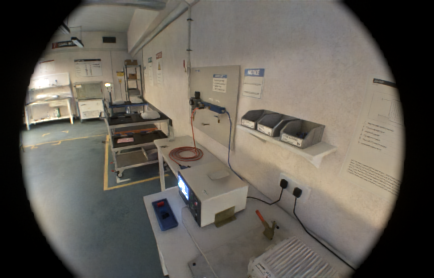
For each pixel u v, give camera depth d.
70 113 5.118
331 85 0.634
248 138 1.134
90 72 5.558
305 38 0.685
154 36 2.808
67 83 5.247
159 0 1.629
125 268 1.302
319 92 0.683
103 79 5.873
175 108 2.400
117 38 5.617
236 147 1.268
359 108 0.558
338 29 0.558
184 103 2.063
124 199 2.126
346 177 0.629
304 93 0.745
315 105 0.709
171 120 2.623
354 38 0.516
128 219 1.823
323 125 0.662
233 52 1.125
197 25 1.489
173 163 1.378
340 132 0.634
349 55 0.550
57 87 5.112
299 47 0.720
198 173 0.938
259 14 0.872
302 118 0.775
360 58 0.518
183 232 0.768
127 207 1.997
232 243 0.710
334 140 0.660
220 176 0.913
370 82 0.503
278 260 0.549
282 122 0.710
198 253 0.671
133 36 4.288
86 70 5.468
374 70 0.485
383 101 0.477
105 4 1.452
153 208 0.875
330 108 0.654
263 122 0.801
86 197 2.085
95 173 2.633
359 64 0.527
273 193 1.010
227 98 1.241
